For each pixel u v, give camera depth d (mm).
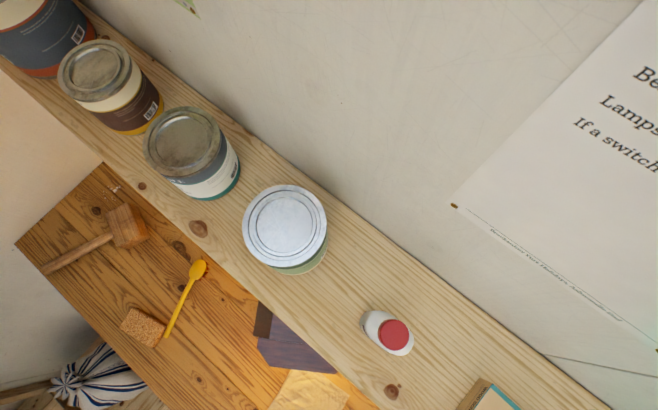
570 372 474
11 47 570
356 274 533
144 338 941
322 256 513
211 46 413
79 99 503
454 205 313
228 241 553
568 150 182
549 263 285
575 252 249
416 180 329
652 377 324
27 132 889
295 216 446
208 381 932
